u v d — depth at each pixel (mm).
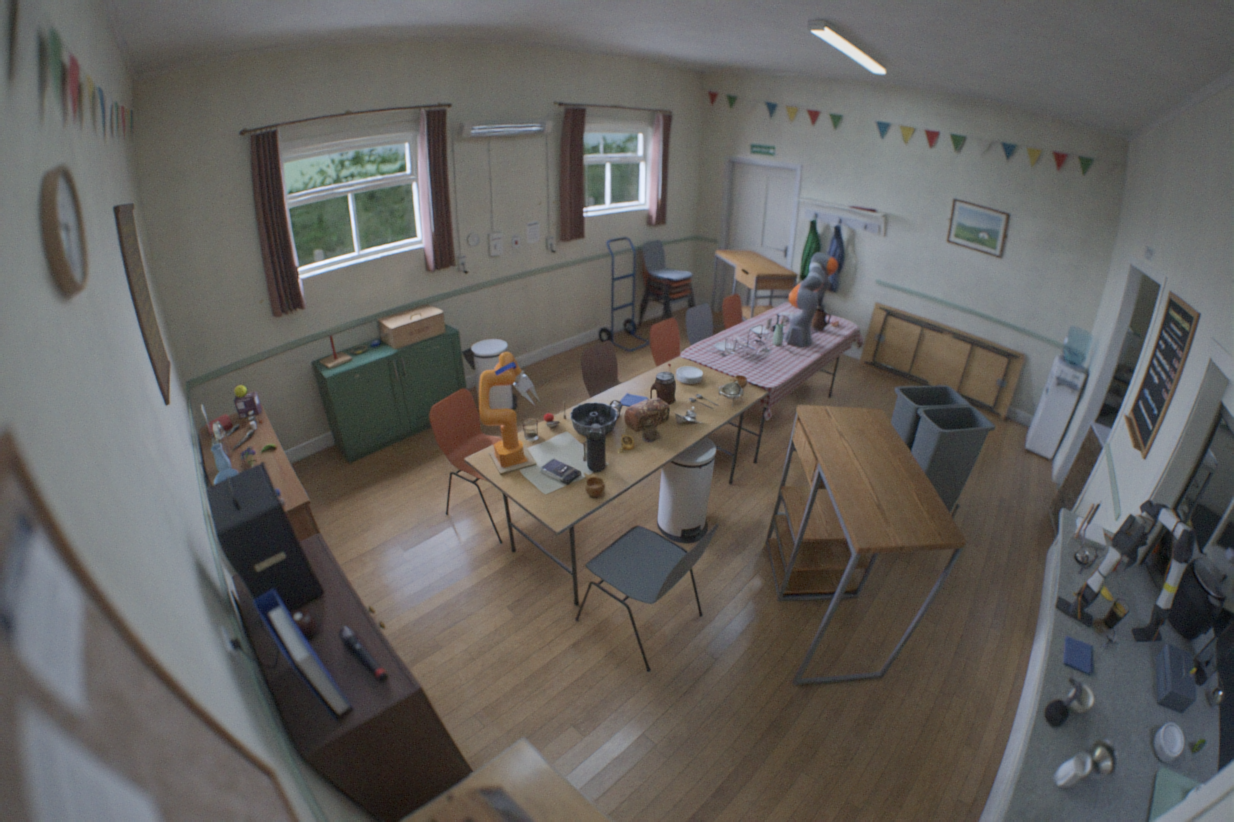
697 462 2782
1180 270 1393
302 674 1162
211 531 1609
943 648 2200
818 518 2522
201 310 2714
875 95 4159
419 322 3724
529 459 2539
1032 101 2862
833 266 3813
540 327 5176
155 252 2309
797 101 4792
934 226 4319
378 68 2957
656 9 2689
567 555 2943
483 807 893
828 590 2589
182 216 2373
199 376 2838
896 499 1868
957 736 1726
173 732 424
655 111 4995
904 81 3844
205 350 2826
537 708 2061
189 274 2559
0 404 288
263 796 584
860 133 4469
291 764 898
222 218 2604
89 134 810
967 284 4283
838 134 4645
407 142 3449
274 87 2474
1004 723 1710
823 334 4156
